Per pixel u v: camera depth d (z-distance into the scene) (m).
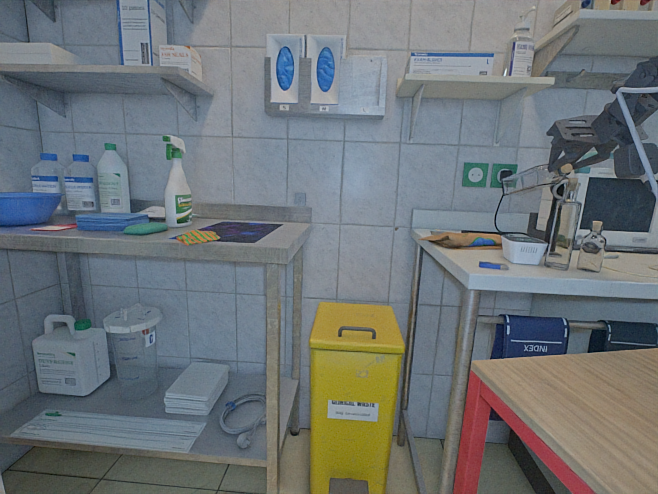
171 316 1.305
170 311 1.301
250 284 1.258
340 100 1.037
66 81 1.004
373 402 0.939
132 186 1.209
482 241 0.836
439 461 1.235
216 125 1.148
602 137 0.507
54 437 0.956
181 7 1.079
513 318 0.647
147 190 1.208
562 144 0.531
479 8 1.029
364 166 1.146
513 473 1.193
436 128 1.107
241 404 1.134
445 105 1.092
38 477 1.099
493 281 0.592
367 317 1.070
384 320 1.052
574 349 0.967
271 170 1.168
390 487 1.121
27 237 0.778
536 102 1.073
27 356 1.181
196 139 1.161
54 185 1.087
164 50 0.977
